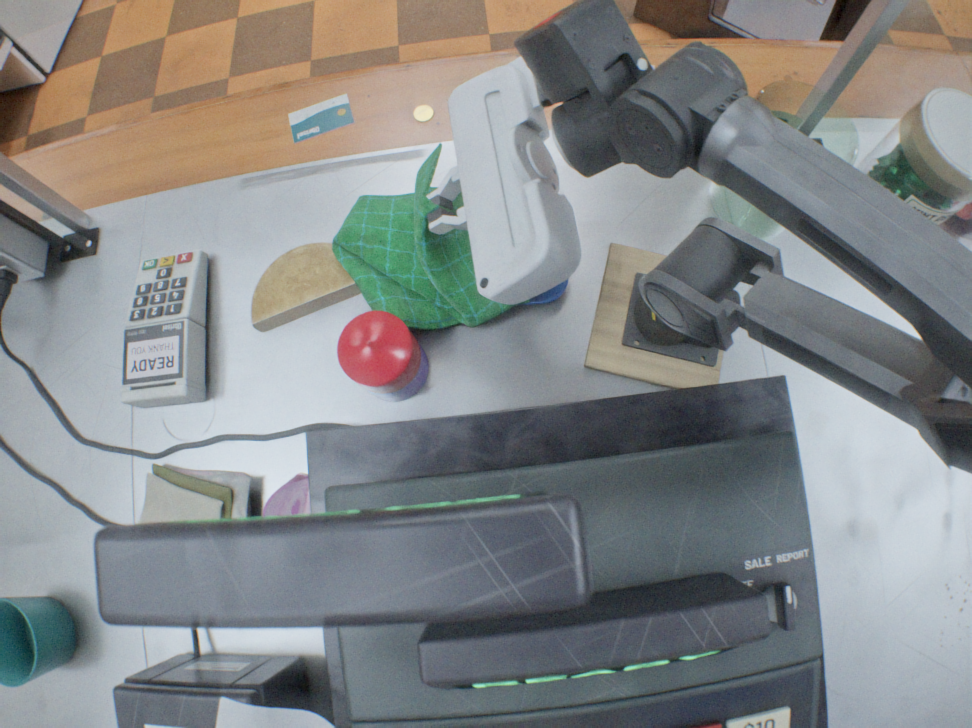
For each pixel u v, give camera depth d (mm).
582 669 294
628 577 373
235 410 593
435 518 171
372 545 169
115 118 1797
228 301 621
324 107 738
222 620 165
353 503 390
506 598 164
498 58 747
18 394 606
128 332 567
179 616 165
